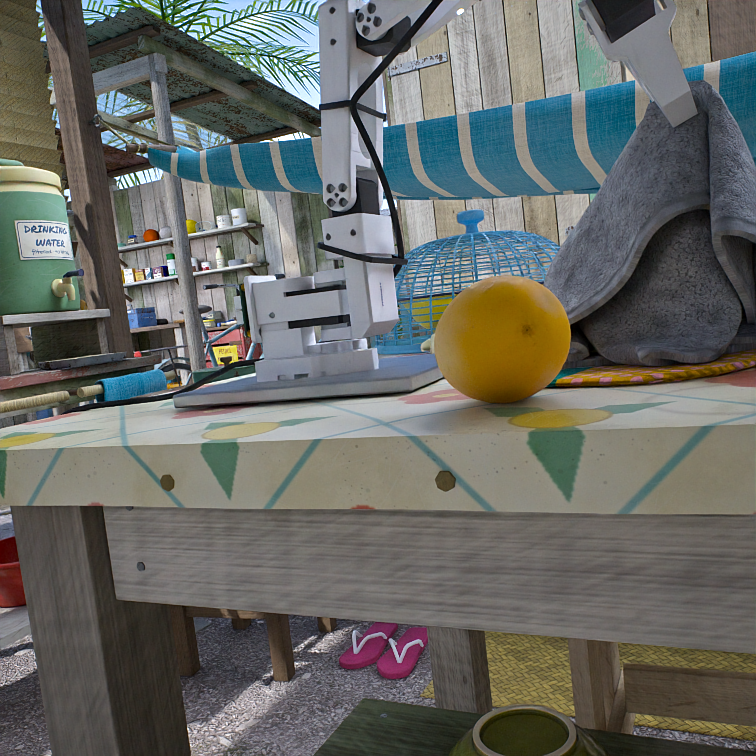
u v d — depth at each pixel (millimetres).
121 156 6046
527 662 1709
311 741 1498
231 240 5931
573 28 2969
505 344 339
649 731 1400
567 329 355
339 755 657
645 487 290
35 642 526
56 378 1772
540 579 378
